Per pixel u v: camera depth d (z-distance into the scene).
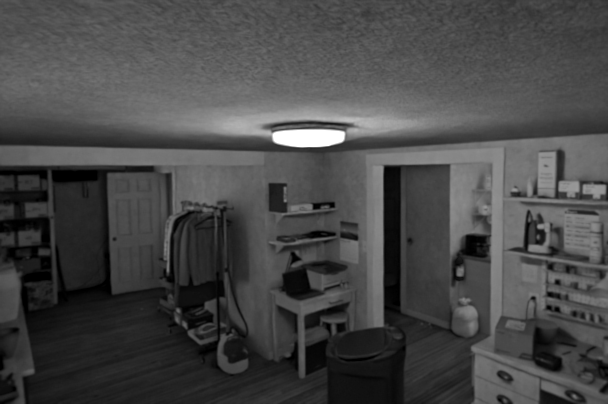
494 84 0.956
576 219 2.574
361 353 2.492
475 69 0.809
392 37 0.606
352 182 4.187
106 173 6.968
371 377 2.416
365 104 1.226
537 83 0.951
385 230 6.634
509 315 2.945
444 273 4.941
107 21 0.528
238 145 3.092
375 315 4.023
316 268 4.164
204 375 3.879
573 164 2.575
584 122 1.796
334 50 0.669
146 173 6.644
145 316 5.489
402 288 5.450
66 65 0.741
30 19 0.518
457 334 4.713
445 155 3.285
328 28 0.565
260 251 4.194
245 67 0.771
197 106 1.224
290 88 0.973
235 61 0.728
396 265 6.827
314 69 0.793
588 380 2.098
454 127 1.944
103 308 5.835
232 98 1.097
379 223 4.012
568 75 0.872
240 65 0.756
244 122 1.640
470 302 4.888
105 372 3.962
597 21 0.550
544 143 2.706
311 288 4.167
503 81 0.924
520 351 2.348
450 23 0.551
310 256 4.473
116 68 0.766
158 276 6.812
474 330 4.642
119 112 1.325
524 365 2.269
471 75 0.861
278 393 3.548
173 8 0.489
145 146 3.071
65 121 1.537
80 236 6.754
